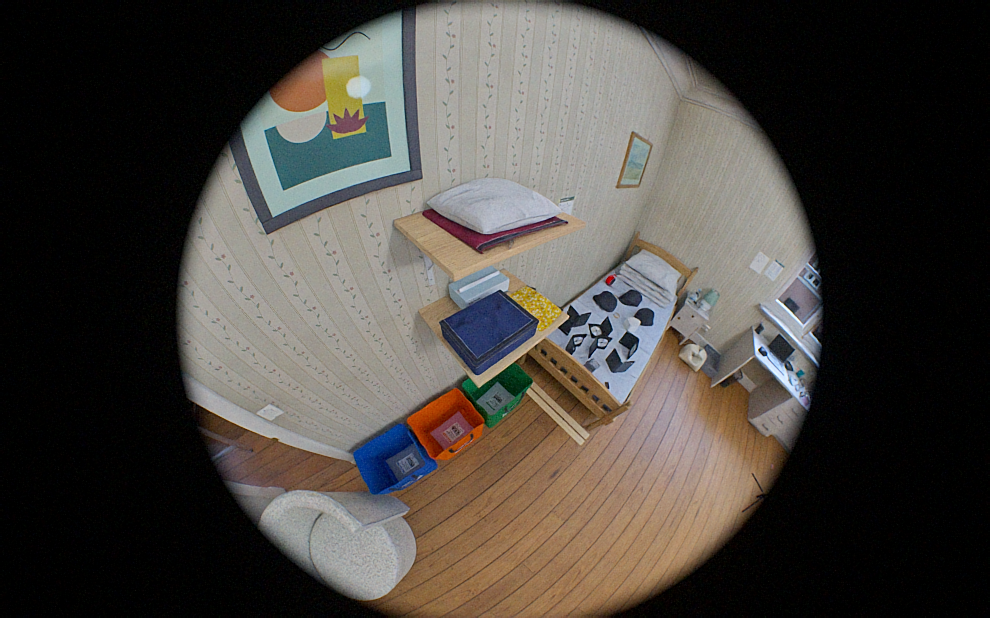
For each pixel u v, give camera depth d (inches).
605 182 45.36
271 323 16.14
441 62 11.73
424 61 10.91
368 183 15.82
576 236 52.60
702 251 69.40
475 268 15.61
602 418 53.33
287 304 16.81
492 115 19.16
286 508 18.56
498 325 27.01
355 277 21.63
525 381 59.64
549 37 13.52
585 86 22.13
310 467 43.50
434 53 10.69
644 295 83.15
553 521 42.37
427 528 39.27
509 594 27.37
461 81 14.27
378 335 29.21
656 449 54.94
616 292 82.65
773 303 49.18
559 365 59.23
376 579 19.86
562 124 25.78
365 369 31.03
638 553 32.22
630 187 55.51
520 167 27.31
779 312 47.44
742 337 64.41
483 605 24.73
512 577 31.06
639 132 40.31
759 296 53.36
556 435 60.36
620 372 57.05
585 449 57.03
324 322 21.53
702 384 71.44
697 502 39.11
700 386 70.82
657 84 30.09
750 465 42.02
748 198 43.13
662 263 78.33
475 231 17.95
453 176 22.13
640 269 77.50
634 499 44.52
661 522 37.63
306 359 21.86
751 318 59.15
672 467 49.69
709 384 71.18
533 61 15.72
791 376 39.96
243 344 14.11
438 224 19.57
